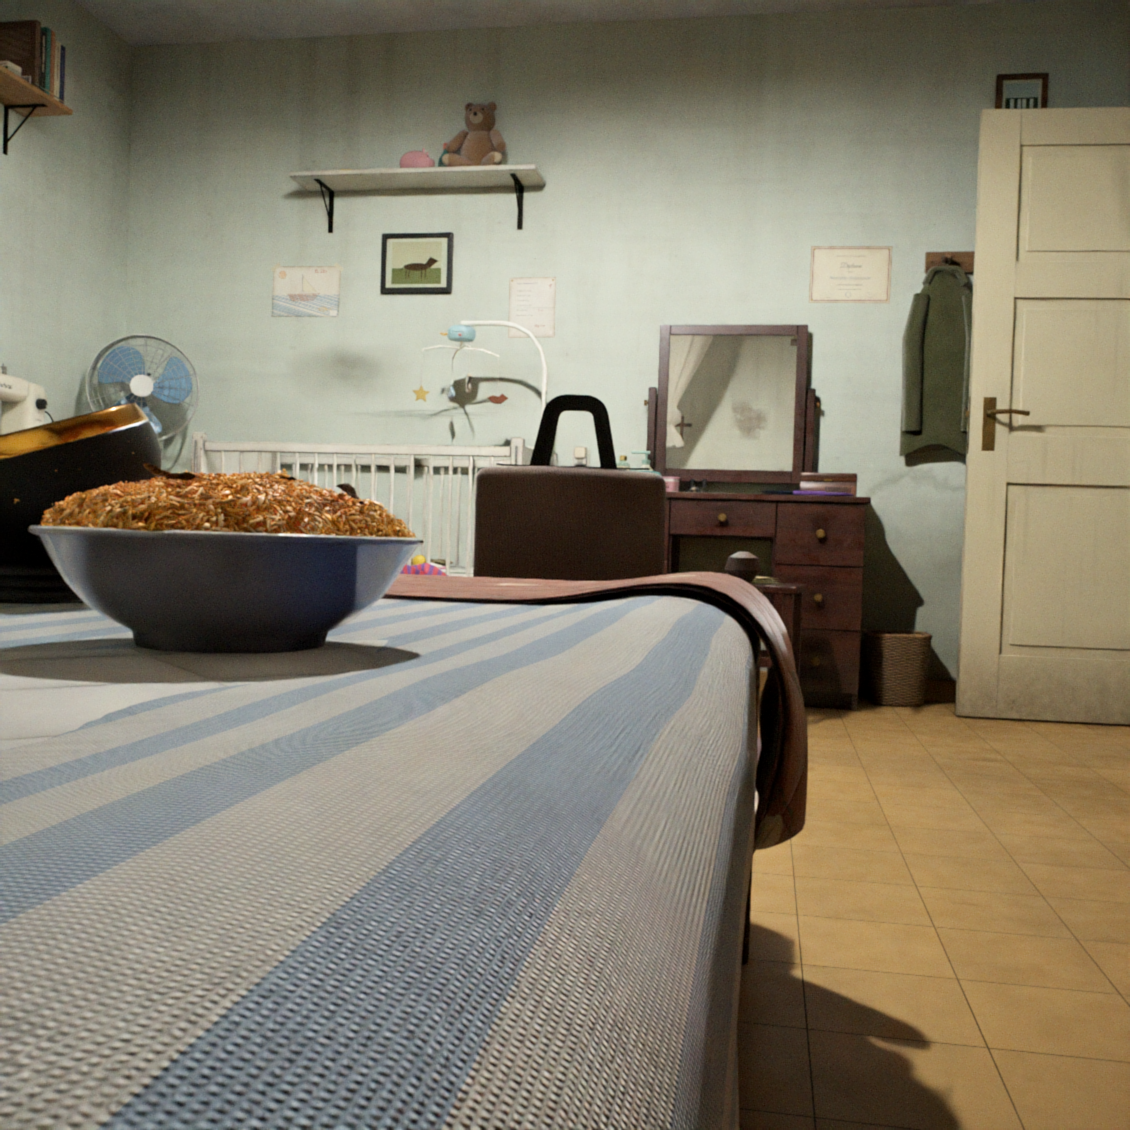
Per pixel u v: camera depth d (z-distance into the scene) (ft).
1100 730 11.561
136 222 15.243
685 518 12.598
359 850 0.503
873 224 13.490
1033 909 5.612
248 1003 0.348
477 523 5.408
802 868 6.210
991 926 5.335
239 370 15.013
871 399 13.538
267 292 14.918
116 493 1.565
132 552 1.449
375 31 14.510
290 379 14.884
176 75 15.093
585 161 14.108
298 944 0.396
